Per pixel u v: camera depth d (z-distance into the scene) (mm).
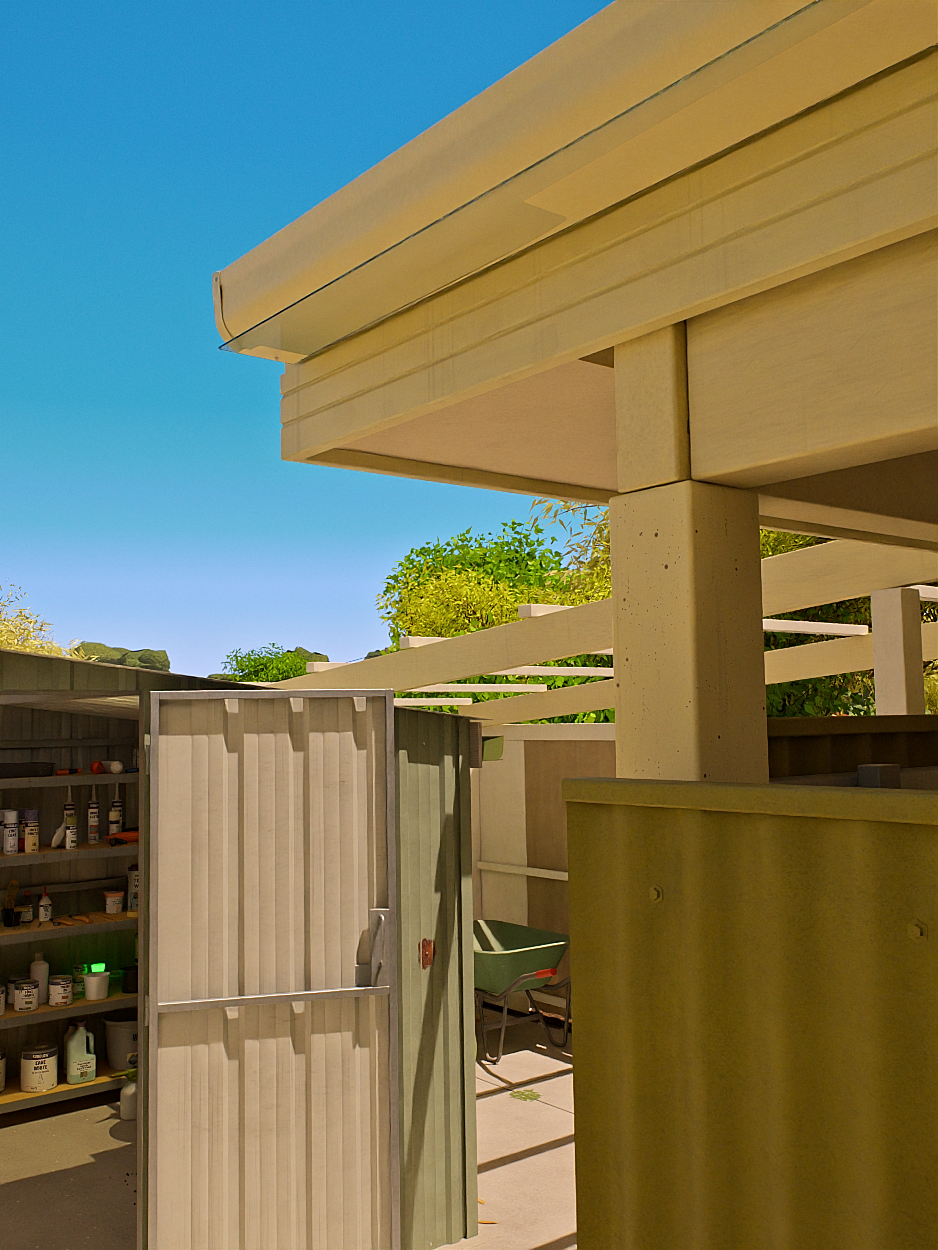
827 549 3161
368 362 1368
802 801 822
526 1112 5421
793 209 903
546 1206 4373
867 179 852
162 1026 3414
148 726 3517
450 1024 4122
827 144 880
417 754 4133
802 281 934
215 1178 3419
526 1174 4684
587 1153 995
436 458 1622
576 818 1018
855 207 856
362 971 3584
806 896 835
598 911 1005
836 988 818
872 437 880
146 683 3523
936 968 760
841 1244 809
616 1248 974
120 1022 5752
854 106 860
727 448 988
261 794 3544
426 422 1425
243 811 3527
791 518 1224
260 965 3503
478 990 6437
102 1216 4341
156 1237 3338
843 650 5414
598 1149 992
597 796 983
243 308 1379
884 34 792
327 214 1226
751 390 970
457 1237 4075
